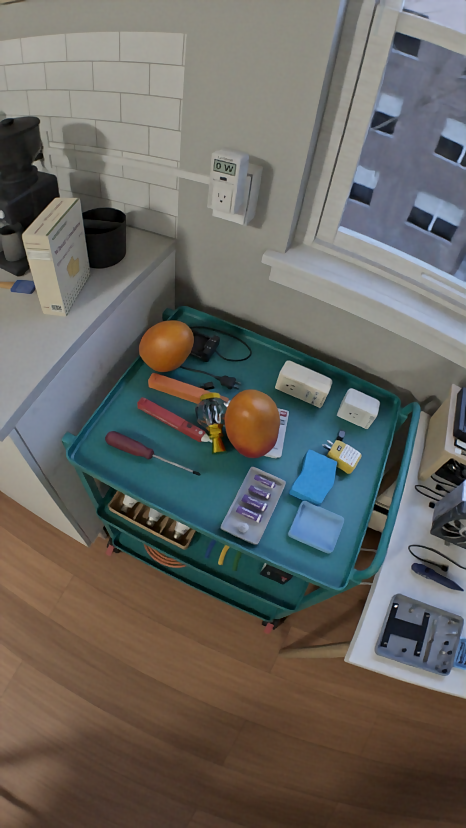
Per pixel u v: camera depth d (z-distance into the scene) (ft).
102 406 2.795
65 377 2.585
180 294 3.677
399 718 3.765
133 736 3.546
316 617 4.463
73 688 3.768
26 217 2.673
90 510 3.959
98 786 3.154
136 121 2.423
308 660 4.174
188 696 3.868
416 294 2.793
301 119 2.012
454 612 2.226
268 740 3.629
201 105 2.170
